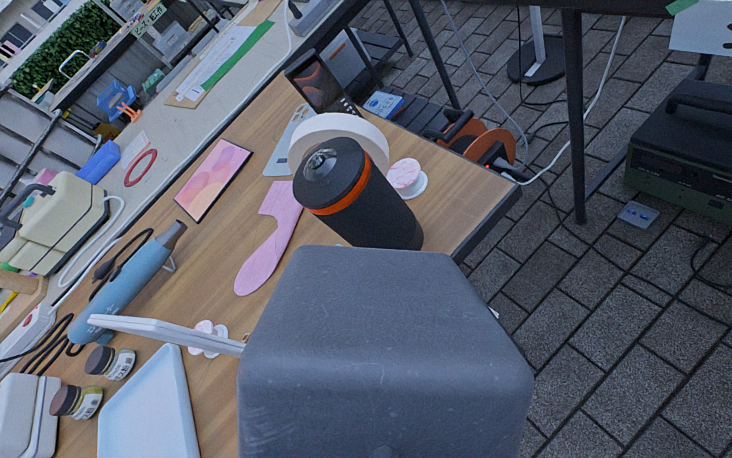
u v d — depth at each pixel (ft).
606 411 2.393
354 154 0.808
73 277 2.346
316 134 1.087
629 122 3.336
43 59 12.628
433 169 1.240
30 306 2.442
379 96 4.640
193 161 2.409
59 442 1.537
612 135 3.356
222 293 1.487
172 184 2.405
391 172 1.225
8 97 5.350
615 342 2.556
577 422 2.440
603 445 2.317
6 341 2.162
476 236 1.049
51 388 1.684
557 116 3.773
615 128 3.376
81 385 1.676
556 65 4.030
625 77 3.597
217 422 1.159
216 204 1.899
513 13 5.008
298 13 2.396
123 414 1.402
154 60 14.324
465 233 1.048
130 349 1.621
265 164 1.850
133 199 2.556
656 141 2.481
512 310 3.021
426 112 4.282
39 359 1.991
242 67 2.807
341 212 0.821
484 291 3.223
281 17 2.945
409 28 6.246
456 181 1.162
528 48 4.394
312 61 1.321
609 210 3.032
